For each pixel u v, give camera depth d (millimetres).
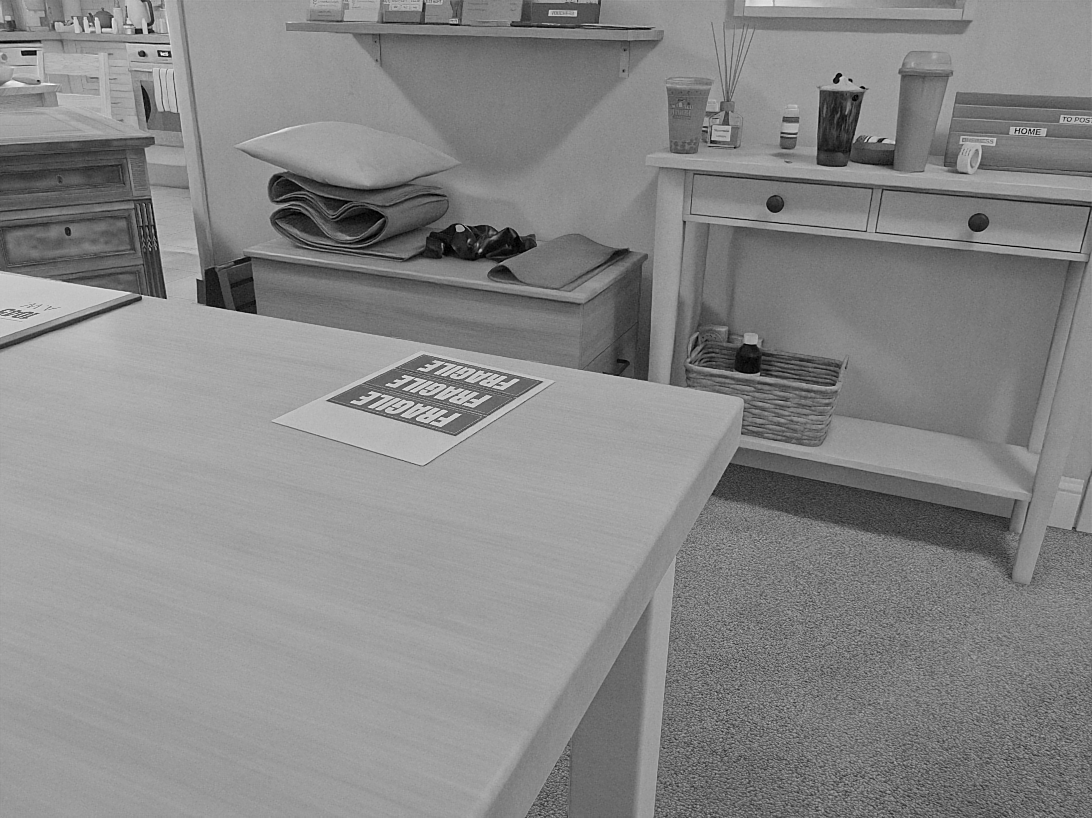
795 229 1808
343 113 2473
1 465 367
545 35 1922
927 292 2035
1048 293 1938
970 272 1984
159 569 301
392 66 2365
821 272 2112
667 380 2039
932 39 1857
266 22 2469
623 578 301
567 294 1873
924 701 1539
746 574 1883
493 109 2295
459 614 281
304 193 2121
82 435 394
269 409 424
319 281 2133
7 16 5557
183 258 4199
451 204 2439
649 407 434
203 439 393
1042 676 1604
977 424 2093
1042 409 1940
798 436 1986
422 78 2343
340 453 383
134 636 268
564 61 2178
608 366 2123
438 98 2344
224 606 283
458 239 2118
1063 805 1339
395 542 319
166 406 425
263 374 464
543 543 320
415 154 2169
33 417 410
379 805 213
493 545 318
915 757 1421
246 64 2542
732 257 2184
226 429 402
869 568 1912
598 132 2207
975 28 1821
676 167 1820
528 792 241
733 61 2026
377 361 485
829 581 1865
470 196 2408
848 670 1609
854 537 2027
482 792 217
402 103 2391
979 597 1823
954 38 1841
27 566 301
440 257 2116
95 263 2171
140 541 316
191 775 220
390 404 430
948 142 1776
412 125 2402
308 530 325
